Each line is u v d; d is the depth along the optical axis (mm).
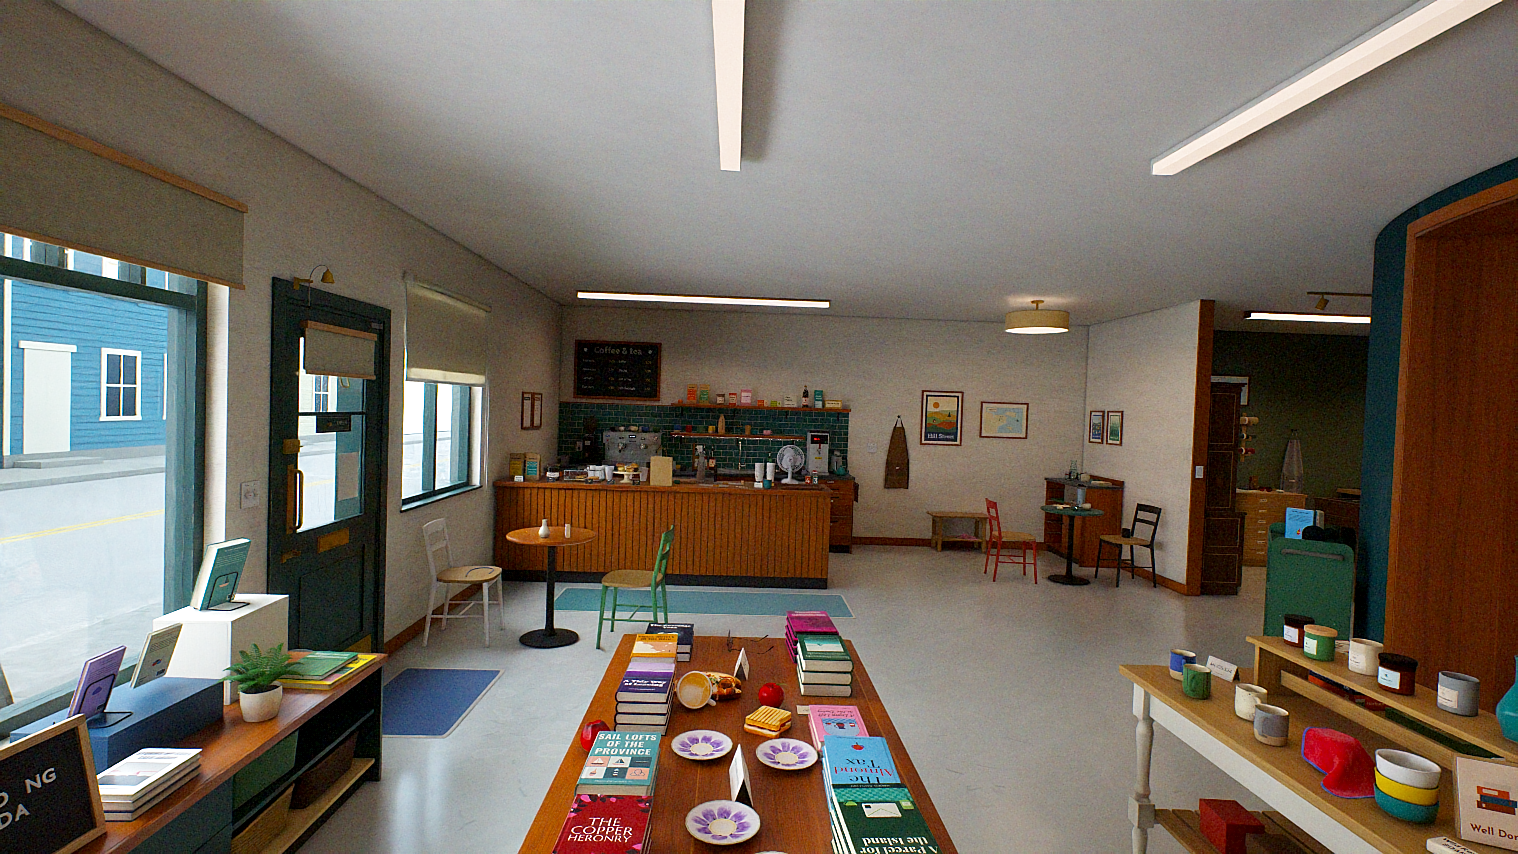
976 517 8446
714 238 4936
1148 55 2270
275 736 2281
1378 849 1593
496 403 6361
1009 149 3106
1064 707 4043
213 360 2973
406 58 2463
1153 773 3321
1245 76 2385
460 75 2578
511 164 3533
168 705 2175
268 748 2248
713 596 6127
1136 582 7242
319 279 3608
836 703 2167
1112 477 8138
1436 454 3603
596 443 8462
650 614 5554
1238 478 8907
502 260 5982
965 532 8818
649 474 6917
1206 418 6711
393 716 3627
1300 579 4150
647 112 2846
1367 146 2941
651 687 1943
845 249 5133
